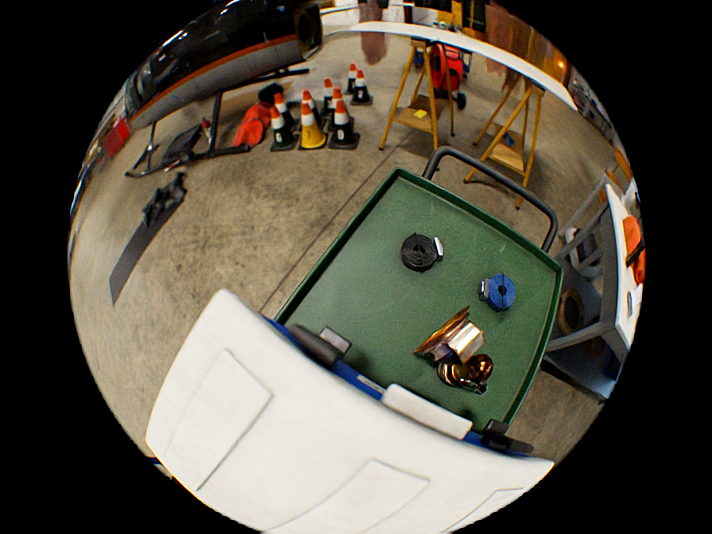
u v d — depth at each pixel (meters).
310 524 0.086
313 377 0.165
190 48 0.978
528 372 0.394
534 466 0.089
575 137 2.212
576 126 2.477
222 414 0.144
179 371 0.163
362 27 0.955
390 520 0.091
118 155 3.417
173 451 0.110
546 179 1.694
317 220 1.582
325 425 0.147
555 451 0.617
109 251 1.707
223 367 0.164
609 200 0.507
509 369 0.411
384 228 0.581
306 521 0.088
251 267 1.465
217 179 1.875
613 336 0.354
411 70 2.745
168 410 0.140
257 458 0.129
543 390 0.958
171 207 1.798
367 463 0.128
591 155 2.036
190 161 1.929
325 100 2.013
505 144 1.391
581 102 2.929
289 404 0.155
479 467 0.112
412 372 0.437
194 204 1.773
